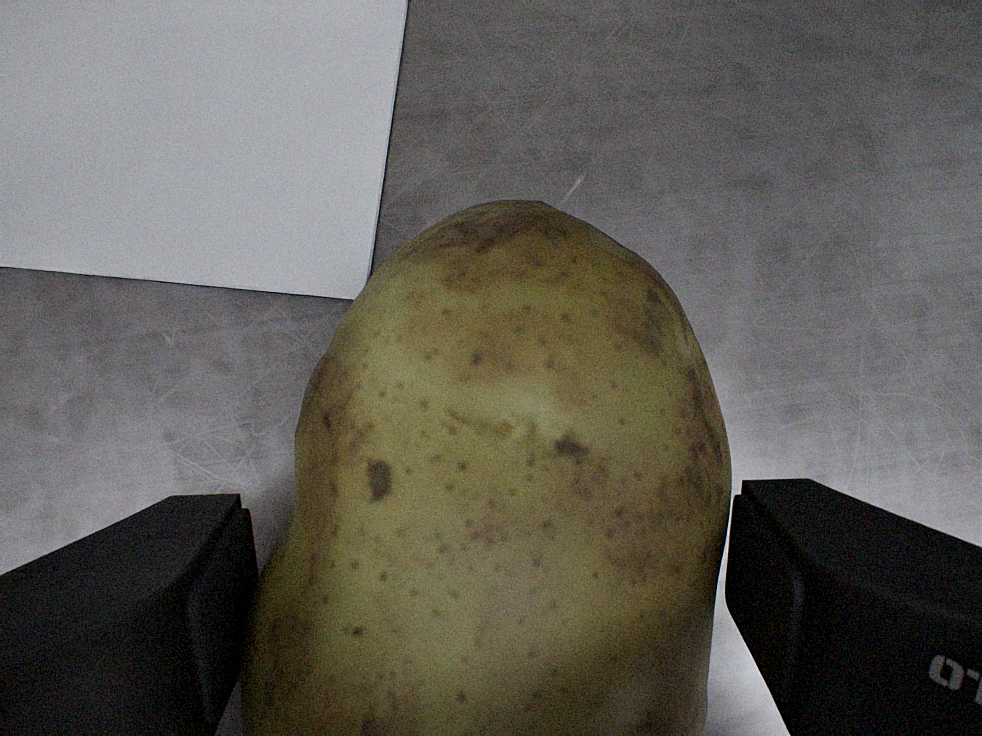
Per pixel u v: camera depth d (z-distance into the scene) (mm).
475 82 150
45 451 122
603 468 79
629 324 85
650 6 159
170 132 139
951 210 148
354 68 146
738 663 119
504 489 76
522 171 144
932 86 157
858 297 140
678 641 84
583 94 150
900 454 131
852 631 72
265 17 149
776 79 155
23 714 63
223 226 134
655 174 146
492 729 71
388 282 90
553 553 75
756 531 86
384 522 76
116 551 78
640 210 143
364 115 143
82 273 130
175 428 124
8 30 144
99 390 126
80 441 123
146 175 136
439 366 80
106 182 135
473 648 72
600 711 76
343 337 90
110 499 120
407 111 147
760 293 139
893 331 139
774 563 81
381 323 86
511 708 72
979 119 155
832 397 134
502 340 81
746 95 153
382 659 72
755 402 133
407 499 76
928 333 139
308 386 91
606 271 88
